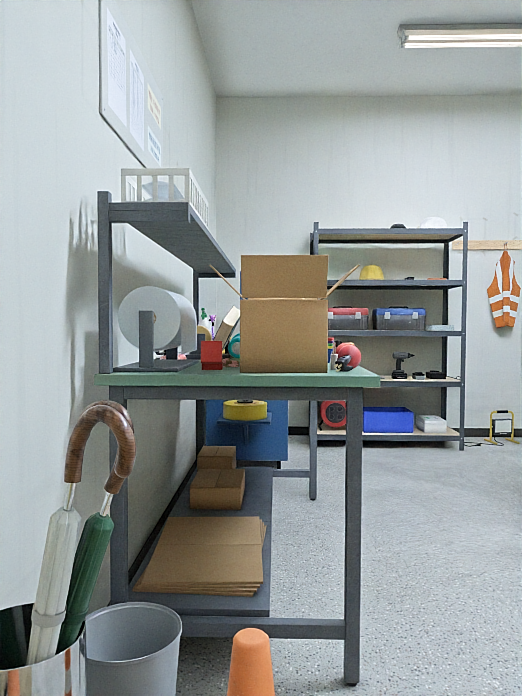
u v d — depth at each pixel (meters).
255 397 1.467
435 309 4.872
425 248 4.853
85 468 1.561
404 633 1.753
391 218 4.852
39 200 1.250
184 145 3.202
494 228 4.828
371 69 4.323
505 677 1.535
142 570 1.772
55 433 1.347
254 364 1.502
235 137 4.865
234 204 4.889
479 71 4.351
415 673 1.551
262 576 1.662
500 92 4.738
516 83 4.563
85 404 1.558
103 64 1.674
